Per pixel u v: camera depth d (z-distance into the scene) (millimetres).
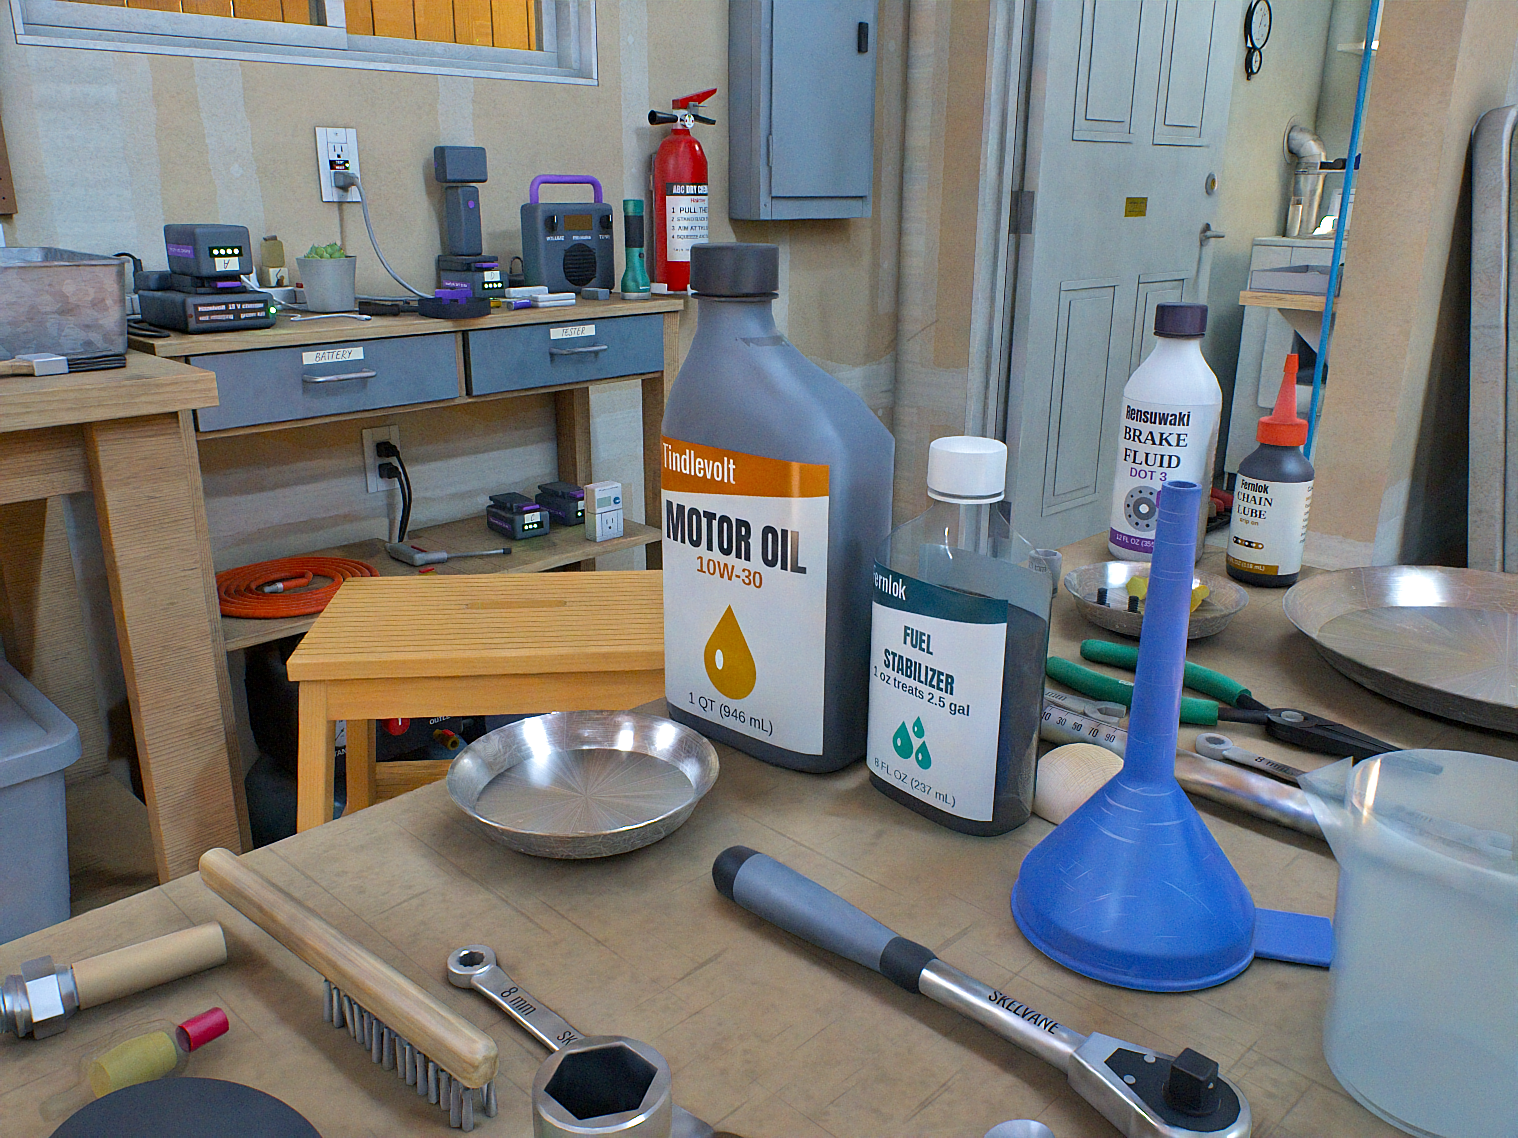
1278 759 560
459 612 1371
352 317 1813
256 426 1672
